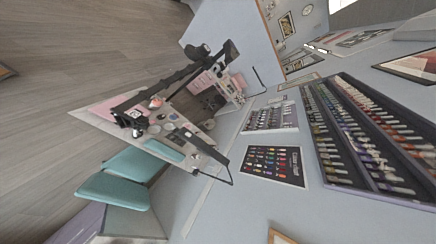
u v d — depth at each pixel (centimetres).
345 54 156.5
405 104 59.6
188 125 100.1
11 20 85.8
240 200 62.6
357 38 179.0
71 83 101.2
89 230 54.8
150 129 75.9
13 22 86.3
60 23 104.5
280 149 76.2
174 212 80.0
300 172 57.6
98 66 117.8
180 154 81.2
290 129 82.6
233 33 167.5
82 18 117.0
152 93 43.6
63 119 93.4
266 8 420.2
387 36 135.8
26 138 79.6
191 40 200.9
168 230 70.5
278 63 177.1
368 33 171.9
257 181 66.8
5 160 72.6
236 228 52.6
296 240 40.2
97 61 118.1
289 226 44.1
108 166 76.3
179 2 240.8
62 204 84.2
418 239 29.6
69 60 103.4
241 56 190.1
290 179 57.3
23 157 77.2
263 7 423.9
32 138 81.3
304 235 40.2
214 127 186.7
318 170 55.0
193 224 65.2
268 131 95.4
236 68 211.4
